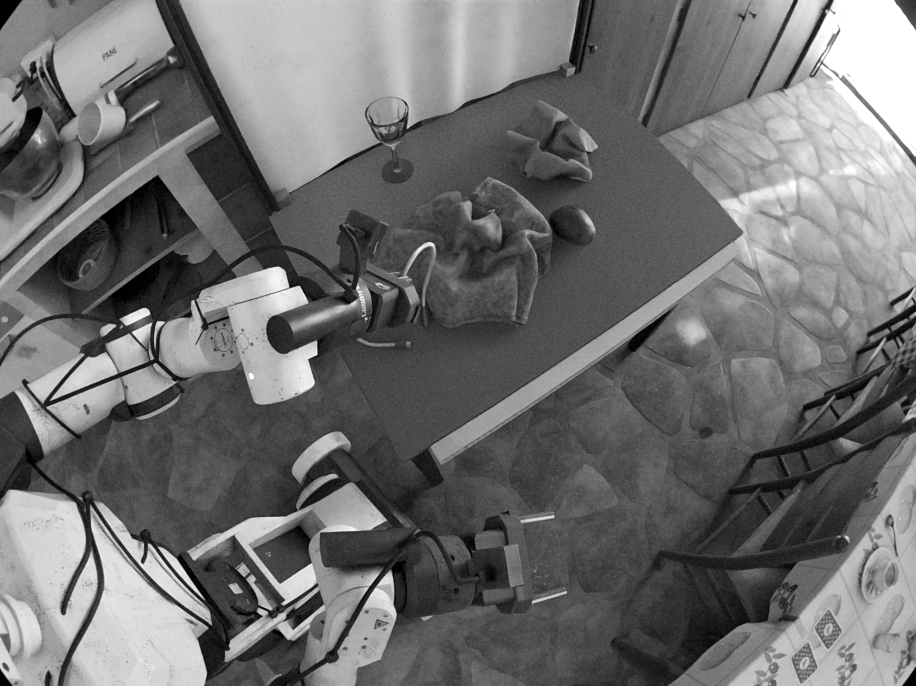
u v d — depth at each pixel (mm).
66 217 773
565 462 1498
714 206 942
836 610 624
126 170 802
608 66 1339
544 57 1034
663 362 1603
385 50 789
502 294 829
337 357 1631
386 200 950
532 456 1507
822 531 638
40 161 668
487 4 807
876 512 698
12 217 742
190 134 830
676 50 1410
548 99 1050
